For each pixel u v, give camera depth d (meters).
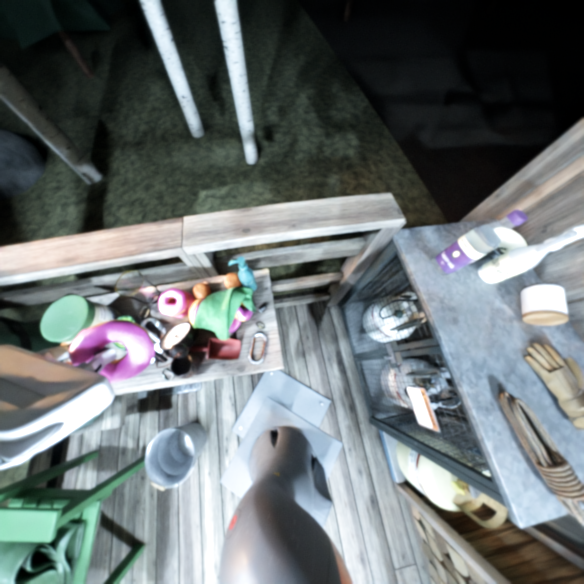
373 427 1.214
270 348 0.607
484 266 0.617
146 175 2.093
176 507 1.067
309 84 2.844
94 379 0.182
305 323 1.462
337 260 1.673
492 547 0.691
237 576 0.224
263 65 3.103
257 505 0.290
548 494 0.424
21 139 2.000
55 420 0.149
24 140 2.025
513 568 0.612
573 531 0.624
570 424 0.475
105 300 0.666
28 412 0.144
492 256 0.640
